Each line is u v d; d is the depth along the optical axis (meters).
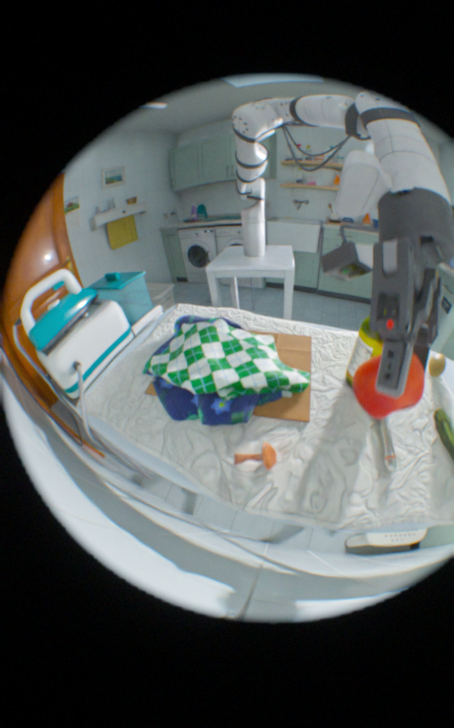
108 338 0.399
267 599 0.104
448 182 1.215
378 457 0.244
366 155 0.092
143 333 0.465
